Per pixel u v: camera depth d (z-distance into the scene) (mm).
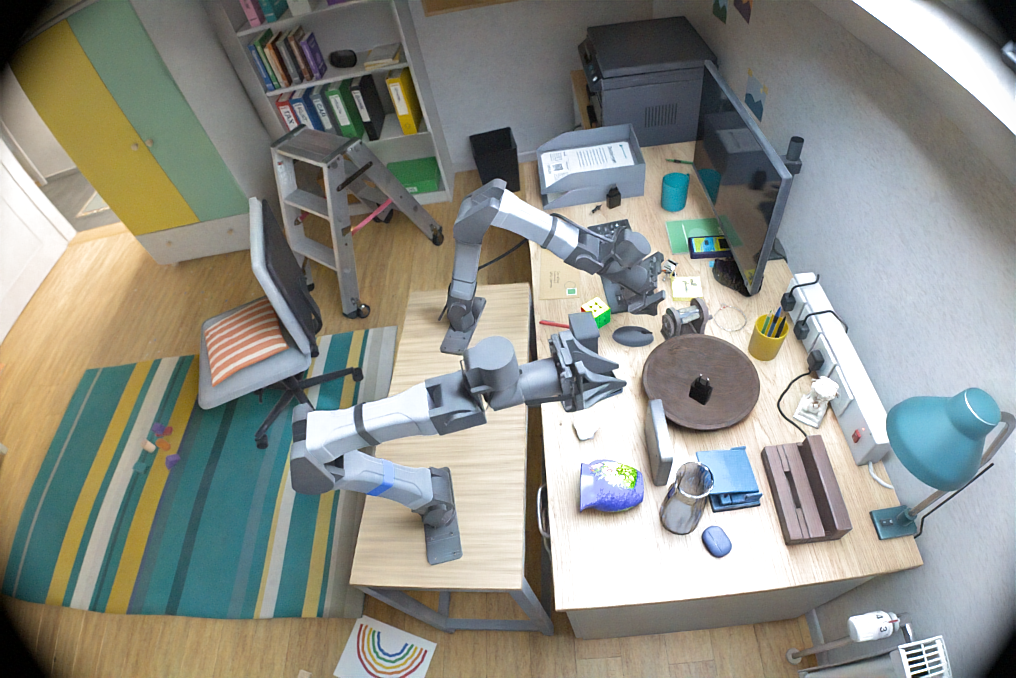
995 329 681
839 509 885
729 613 1235
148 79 2076
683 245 1458
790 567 906
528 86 2793
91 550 1915
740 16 1450
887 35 682
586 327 1183
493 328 1336
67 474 2179
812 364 1096
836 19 947
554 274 1471
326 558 1784
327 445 698
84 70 1994
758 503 981
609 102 1723
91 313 2934
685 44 1686
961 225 729
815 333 1114
